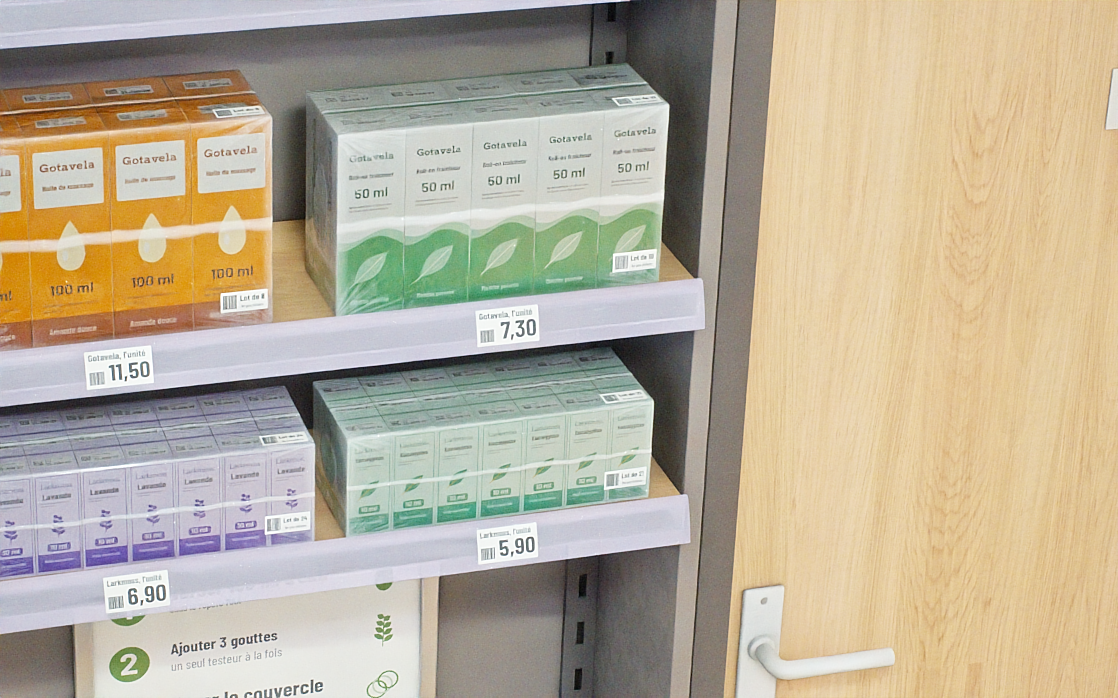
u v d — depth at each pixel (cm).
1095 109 280.2
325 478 246.1
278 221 249.4
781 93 269.1
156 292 227.1
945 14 270.8
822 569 293.8
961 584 299.9
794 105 270.0
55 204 221.4
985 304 286.0
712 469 276.8
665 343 250.5
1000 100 276.6
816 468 288.3
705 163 237.2
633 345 258.3
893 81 272.1
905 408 288.4
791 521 290.1
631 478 247.7
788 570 292.5
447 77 248.4
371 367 258.1
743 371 273.1
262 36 241.8
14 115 222.3
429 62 247.3
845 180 275.1
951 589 299.8
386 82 246.9
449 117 229.9
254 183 225.8
